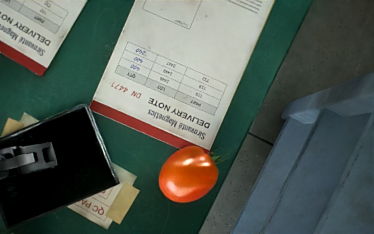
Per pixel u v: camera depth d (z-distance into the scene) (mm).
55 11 1088
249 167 1850
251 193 1731
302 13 1096
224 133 1090
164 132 1086
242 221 1727
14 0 1087
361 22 1862
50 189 1071
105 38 1090
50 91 1087
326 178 1351
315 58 1858
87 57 1089
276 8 1095
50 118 1080
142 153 1087
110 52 1090
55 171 1072
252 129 1852
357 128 1354
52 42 1087
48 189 1071
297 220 1349
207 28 1091
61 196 1071
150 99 1087
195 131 1087
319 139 1353
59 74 1088
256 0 1093
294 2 1096
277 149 1732
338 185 987
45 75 1088
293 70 1857
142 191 1086
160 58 1089
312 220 1349
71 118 1078
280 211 1349
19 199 1070
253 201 1728
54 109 1087
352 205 970
